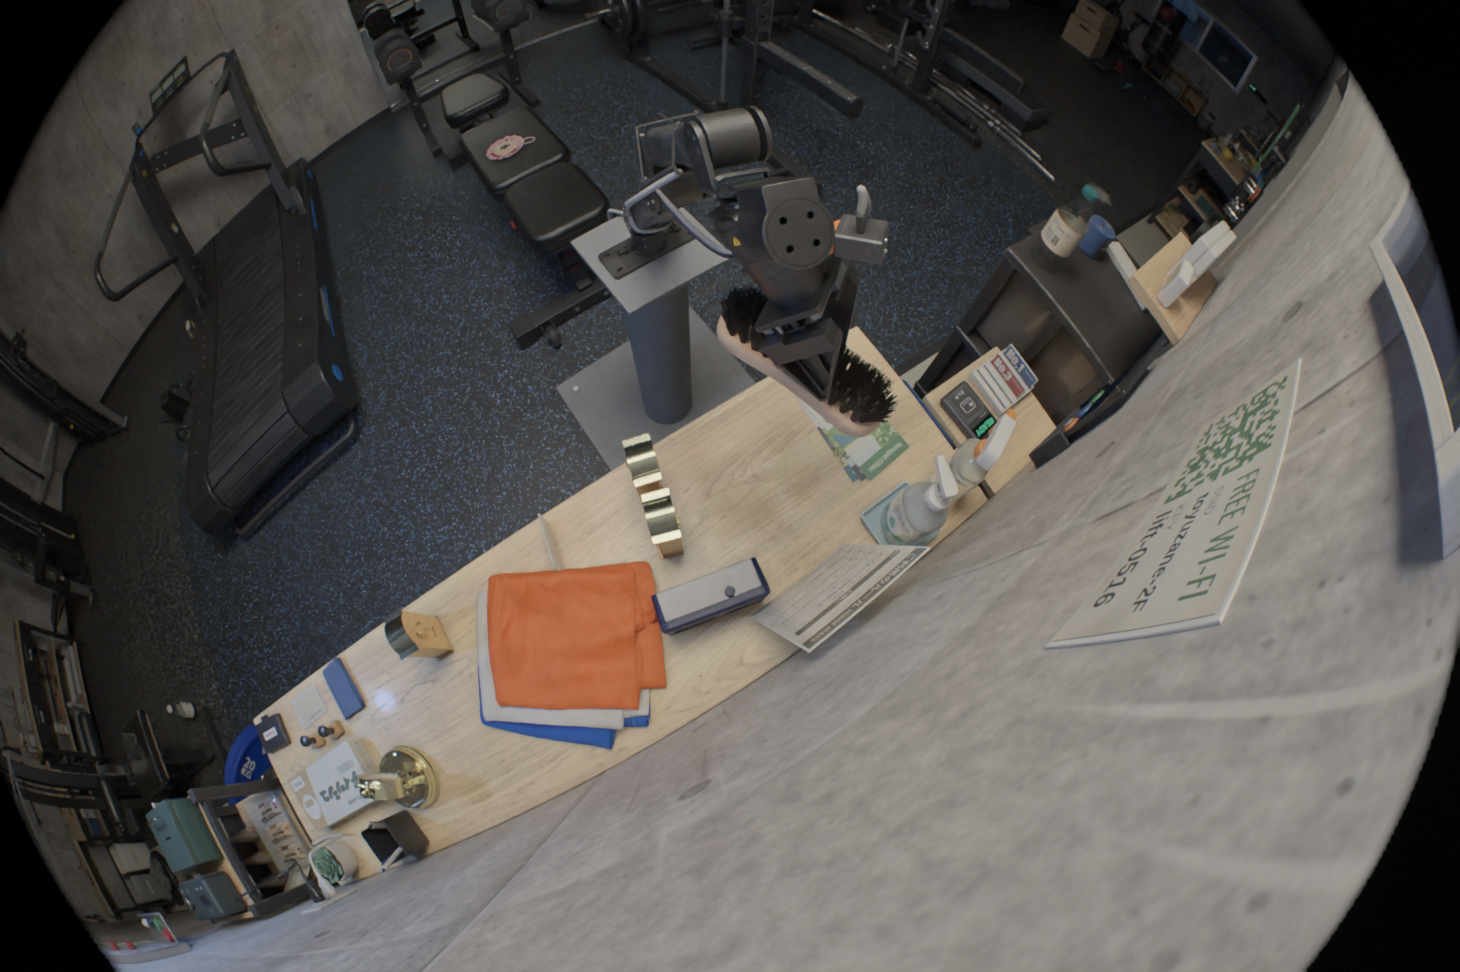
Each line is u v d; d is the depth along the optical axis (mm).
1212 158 1354
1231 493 129
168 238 1175
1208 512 139
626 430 1661
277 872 646
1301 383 111
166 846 327
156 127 868
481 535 1577
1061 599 219
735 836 218
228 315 1549
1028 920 61
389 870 679
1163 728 81
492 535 1577
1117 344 781
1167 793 61
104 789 501
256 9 838
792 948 102
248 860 572
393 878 556
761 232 372
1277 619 64
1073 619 182
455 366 1734
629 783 542
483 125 1509
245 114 1104
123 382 1777
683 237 992
